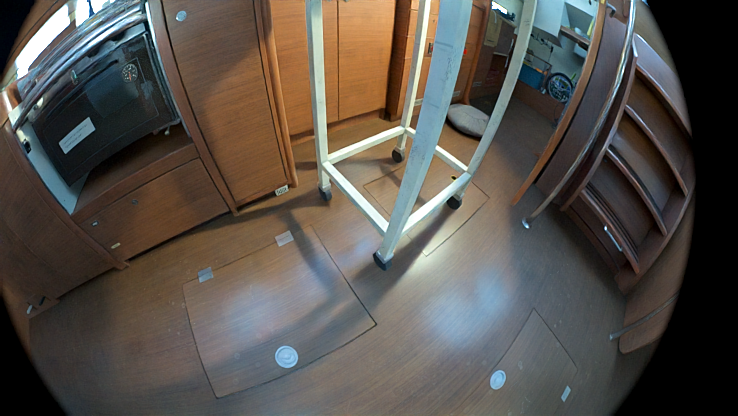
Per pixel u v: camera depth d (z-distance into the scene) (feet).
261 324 1.722
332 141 3.725
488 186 2.979
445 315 1.752
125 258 1.795
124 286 1.689
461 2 0.478
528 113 5.458
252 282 2.023
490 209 2.659
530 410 0.695
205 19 1.086
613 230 1.272
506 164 3.385
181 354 1.341
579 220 2.216
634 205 1.059
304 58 2.589
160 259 2.073
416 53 2.071
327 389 1.317
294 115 3.130
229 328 1.651
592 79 1.516
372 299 1.930
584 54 4.114
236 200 2.446
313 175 3.135
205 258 2.168
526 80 5.757
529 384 0.953
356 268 2.168
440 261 2.180
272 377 1.364
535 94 5.573
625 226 1.220
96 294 1.439
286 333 1.681
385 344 1.610
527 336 1.375
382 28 2.812
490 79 5.728
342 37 2.633
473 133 3.776
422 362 1.450
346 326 1.747
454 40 0.592
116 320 1.327
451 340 1.561
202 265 2.101
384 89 3.740
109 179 1.430
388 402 1.204
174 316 1.618
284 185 2.752
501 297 1.780
